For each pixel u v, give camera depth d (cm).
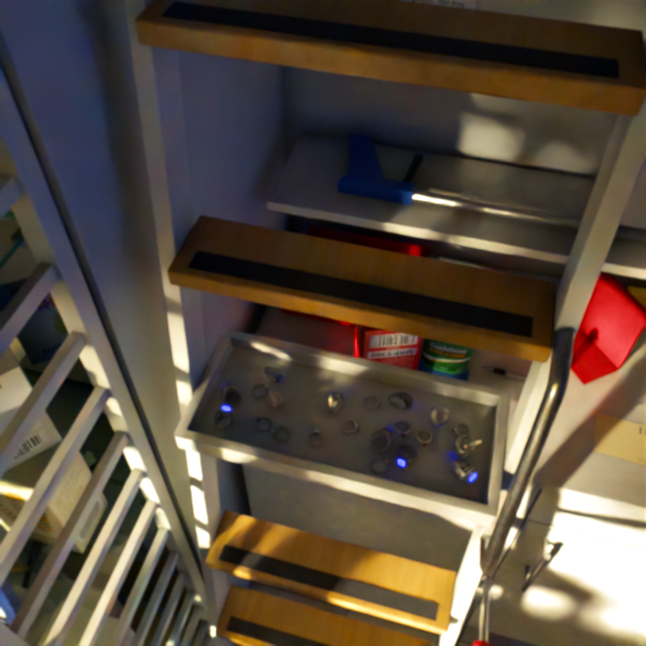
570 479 100.8
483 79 47.4
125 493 88.5
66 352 66.4
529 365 114.7
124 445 83.7
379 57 48.3
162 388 88.3
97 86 59.3
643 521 103.5
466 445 79.2
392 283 65.9
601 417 107.9
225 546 104.9
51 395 64.9
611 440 105.1
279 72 109.4
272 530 106.7
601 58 47.4
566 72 46.4
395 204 106.1
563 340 60.7
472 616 154.2
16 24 47.8
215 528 105.7
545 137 107.6
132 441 84.8
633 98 45.5
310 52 49.4
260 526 107.1
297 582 101.4
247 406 83.6
